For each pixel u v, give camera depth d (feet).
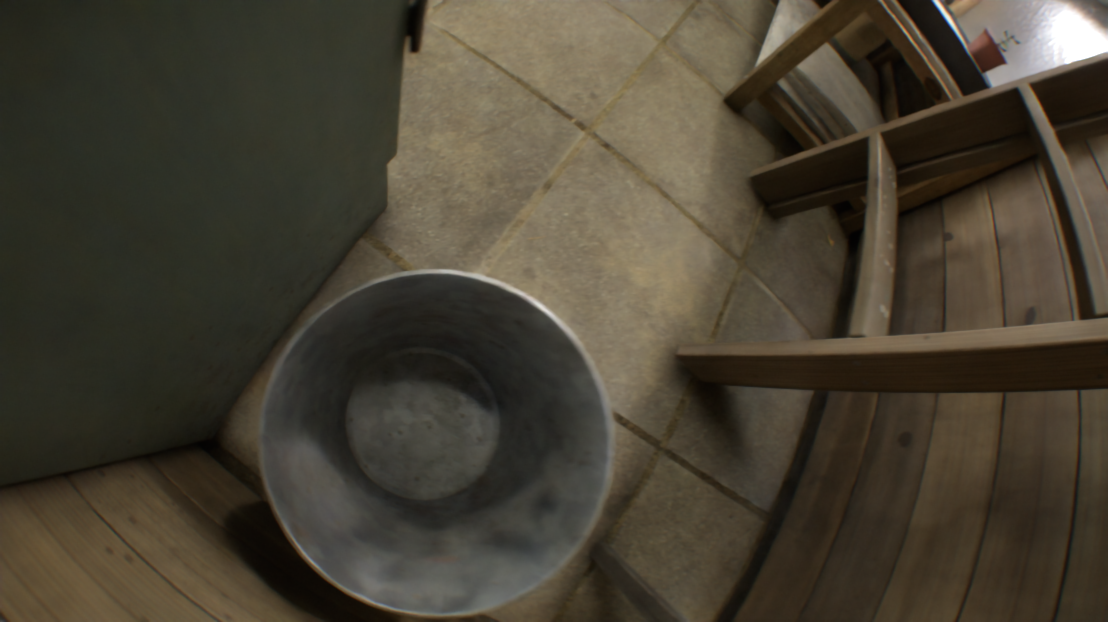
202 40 0.388
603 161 2.141
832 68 2.399
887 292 1.293
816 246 2.581
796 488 1.995
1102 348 0.391
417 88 1.920
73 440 0.486
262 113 0.622
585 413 1.065
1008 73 1.504
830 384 1.332
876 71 3.326
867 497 1.492
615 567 1.439
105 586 0.368
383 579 0.834
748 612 1.608
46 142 0.245
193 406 1.013
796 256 2.473
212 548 0.748
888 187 1.483
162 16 0.303
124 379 0.611
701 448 1.930
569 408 1.135
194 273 0.709
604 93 2.270
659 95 2.408
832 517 1.602
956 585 0.800
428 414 1.559
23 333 0.307
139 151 0.402
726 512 1.898
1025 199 1.264
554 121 2.106
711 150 2.431
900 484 1.362
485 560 0.998
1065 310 0.870
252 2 0.419
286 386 0.850
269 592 0.760
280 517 0.716
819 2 4.153
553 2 2.358
